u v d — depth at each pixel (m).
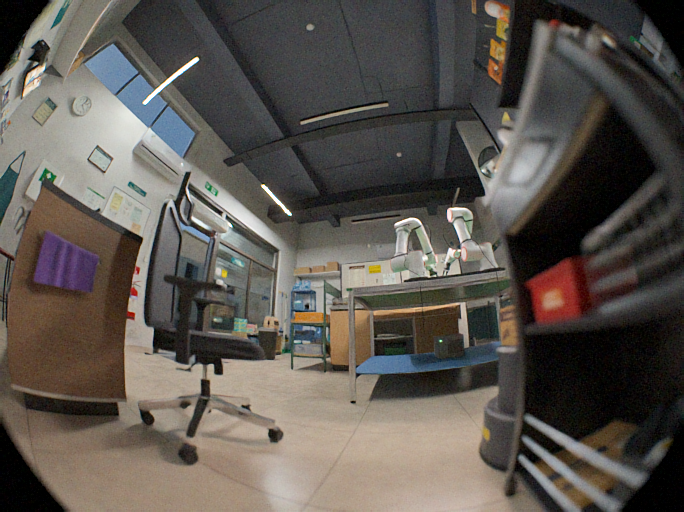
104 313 0.538
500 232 0.457
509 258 0.441
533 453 0.233
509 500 0.167
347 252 6.540
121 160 1.745
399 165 4.769
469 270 5.396
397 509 0.272
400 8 1.647
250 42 2.052
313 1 1.581
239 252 4.322
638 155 0.108
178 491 0.209
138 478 0.169
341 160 4.644
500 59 0.543
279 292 5.588
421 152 4.341
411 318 2.756
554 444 0.217
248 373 2.148
